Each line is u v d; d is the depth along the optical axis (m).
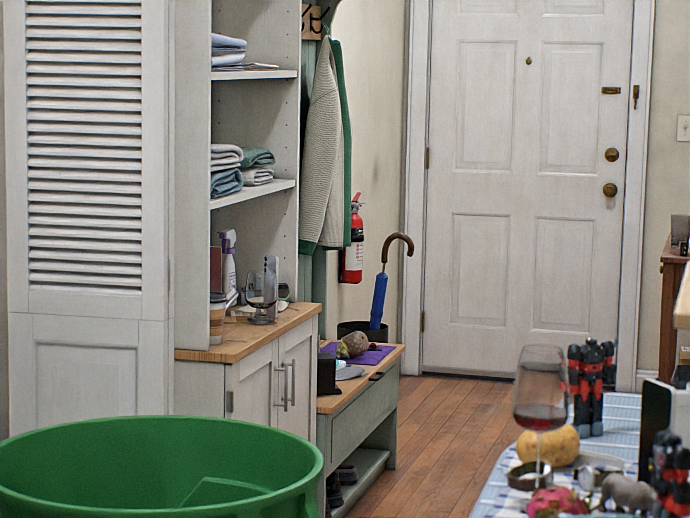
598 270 6.525
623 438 2.414
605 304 6.538
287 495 2.423
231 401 3.435
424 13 6.558
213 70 3.632
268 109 4.070
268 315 3.894
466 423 5.940
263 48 4.049
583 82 6.431
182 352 3.447
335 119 4.929
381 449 5.255
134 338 3.194
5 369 3.426
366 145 6.037
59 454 2.810
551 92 6.475
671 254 5.322
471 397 6.394
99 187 3.167
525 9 6.454
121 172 3.162
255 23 4.046
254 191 3.730
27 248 3.217
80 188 3.174
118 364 3.212
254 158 3.852
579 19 6.397
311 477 2.500
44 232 3.206
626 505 1.972
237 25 4.060
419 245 6.712
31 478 2.756
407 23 6.604
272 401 3.757
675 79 6.321
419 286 6.739
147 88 3.107
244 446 2.860
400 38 6.530
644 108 6.355
